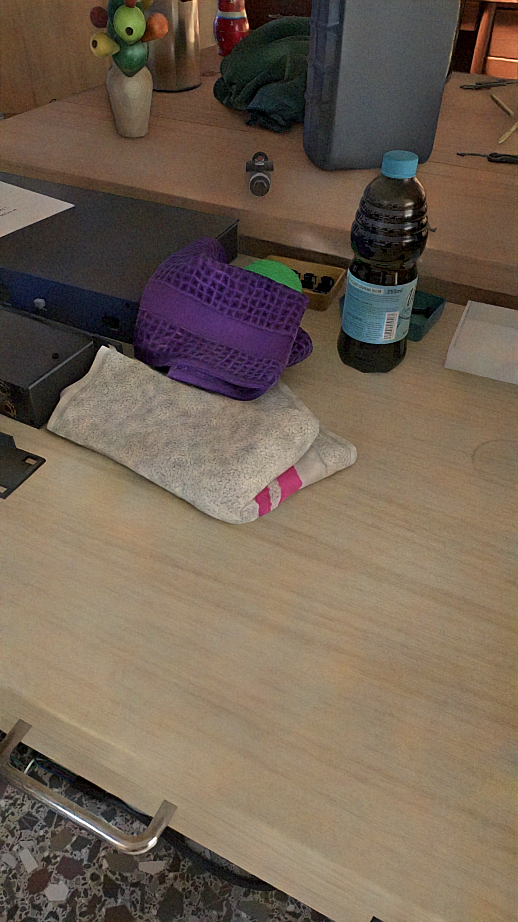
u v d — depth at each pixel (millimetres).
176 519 436
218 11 1239
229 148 875
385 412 524
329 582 399
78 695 344
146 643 367
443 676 354
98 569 405
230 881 928
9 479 458
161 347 523
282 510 443
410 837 295
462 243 664
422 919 277
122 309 572
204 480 420
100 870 945
